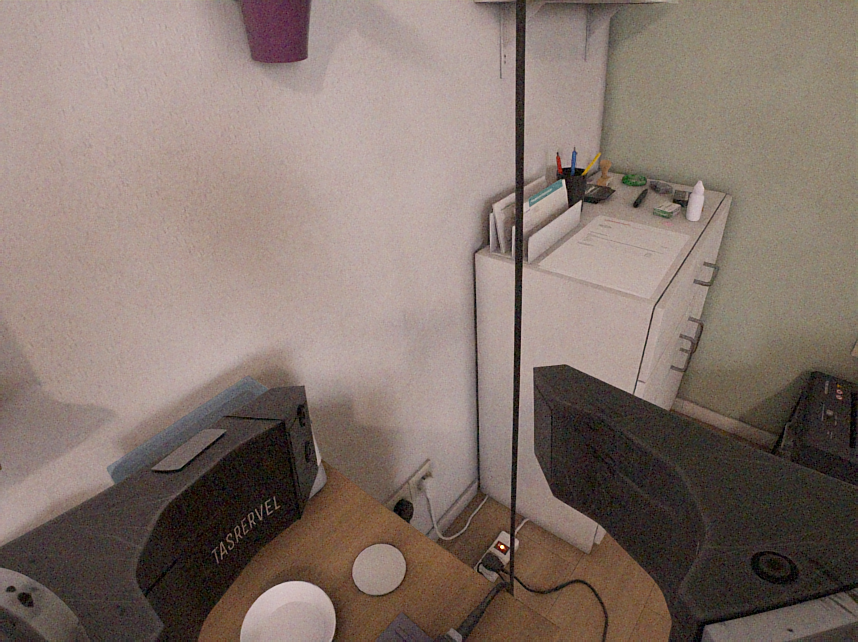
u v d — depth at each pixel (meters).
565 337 0.892
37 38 0.324
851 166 0.940
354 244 0.691
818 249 1.071
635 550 0.083
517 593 1.117
